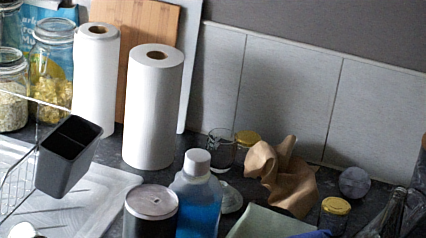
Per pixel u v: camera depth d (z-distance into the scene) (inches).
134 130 62.28
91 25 64.23
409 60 61.34
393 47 61.29
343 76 63.39
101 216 57.95
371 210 62.42
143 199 48.11
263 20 63.75
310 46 63.11
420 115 62.76
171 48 62.30
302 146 67.45
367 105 63.85
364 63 62.33
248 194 62.47
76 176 57.80
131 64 60.23
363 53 62.31
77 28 64.22
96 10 66.47
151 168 63.65
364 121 64.57
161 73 59.47
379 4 60.11
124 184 61.89
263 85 66.03
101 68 63.55
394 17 60.19
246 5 63.63
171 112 61.83
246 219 58.56
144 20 65.48
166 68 59.39
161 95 60.44
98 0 66.10
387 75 62.16
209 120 69.19
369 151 65.64
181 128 68.85
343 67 63.05
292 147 64.56
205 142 68.46
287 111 66.41
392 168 65.67
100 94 64.77
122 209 58.81
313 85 64.59
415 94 62.11
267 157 60.68
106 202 59.57
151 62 59.74
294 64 64.29
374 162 65.95
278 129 67.44
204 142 68.45
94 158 64.34
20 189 60.03
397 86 62.30
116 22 66.30
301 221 60.14
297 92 65.33
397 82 62.15
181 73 61.00
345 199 63.38
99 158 64.43
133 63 59.92
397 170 65.60
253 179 64.40
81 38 62.64
